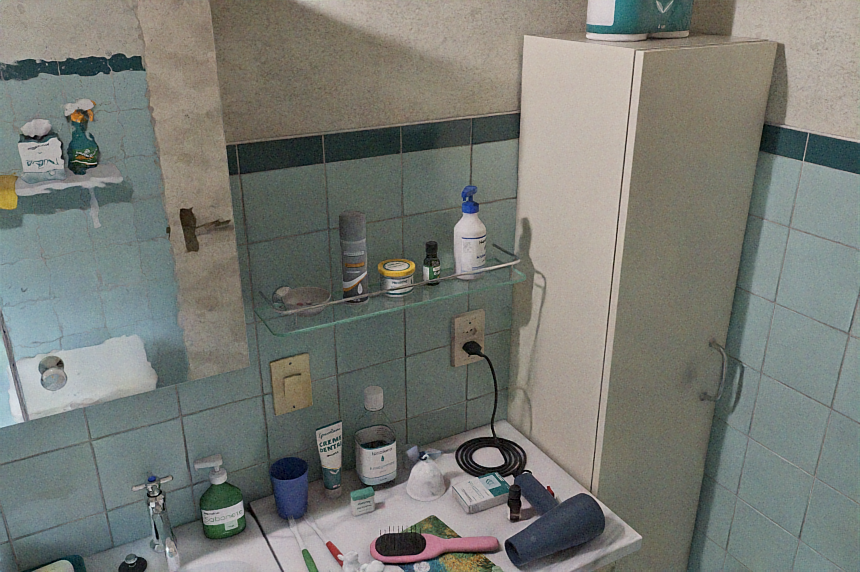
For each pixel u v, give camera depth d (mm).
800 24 1301
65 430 1272
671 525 1701
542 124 1444
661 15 1329
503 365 1719
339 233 1327
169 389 1338
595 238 1373
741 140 1369
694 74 1255
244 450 1459
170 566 1268
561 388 1560
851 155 1257
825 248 1331
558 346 1540
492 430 1628
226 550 1378
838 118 1274
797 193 1359
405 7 1317
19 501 1275
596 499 1506
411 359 1582
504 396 1755
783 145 1364
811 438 1433
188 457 1404
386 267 1394
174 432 1372
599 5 1305
